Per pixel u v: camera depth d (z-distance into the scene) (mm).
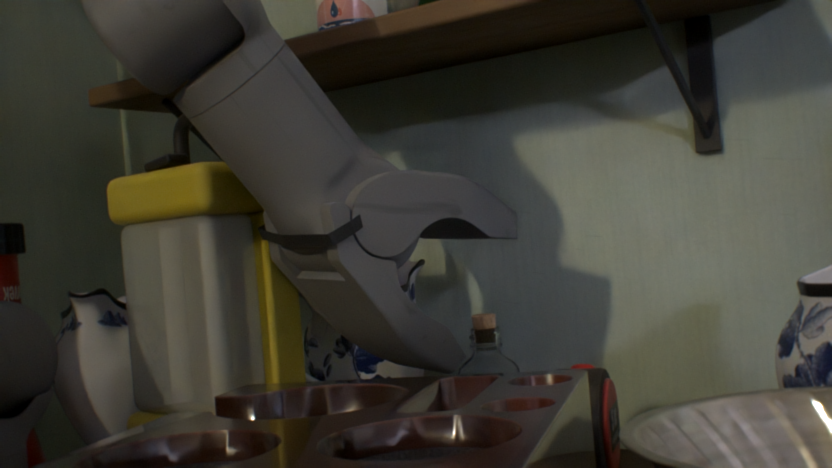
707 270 614
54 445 840
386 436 367
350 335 570
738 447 302
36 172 847
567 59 663
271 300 570
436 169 726
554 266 674
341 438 355
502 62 691
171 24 463
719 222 608
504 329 699
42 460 627
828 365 363
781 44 583
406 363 568
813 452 302
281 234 537
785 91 583
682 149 620
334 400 474
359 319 538
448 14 563
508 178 692
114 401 664
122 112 926
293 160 495
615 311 650
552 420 340
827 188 572
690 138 617
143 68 470
